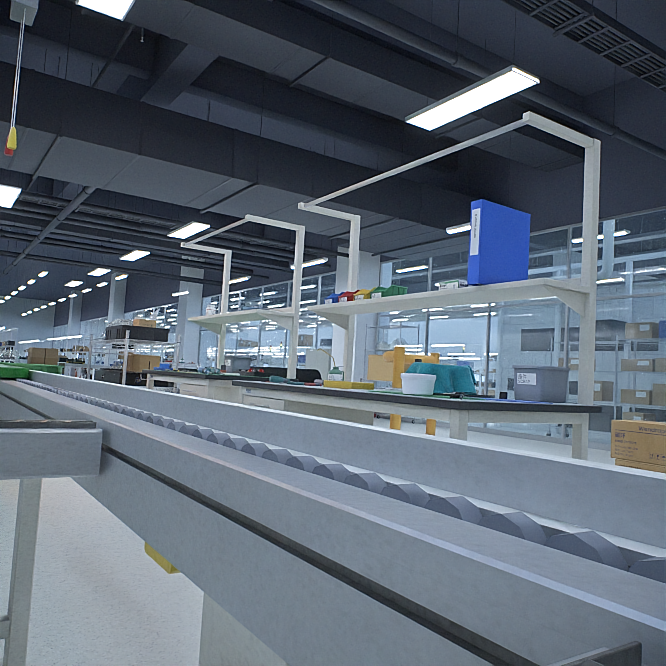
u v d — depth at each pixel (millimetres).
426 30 7822
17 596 1388
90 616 2017
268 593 365
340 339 13688
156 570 2509
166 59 8105
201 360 22318
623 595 198
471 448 357
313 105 10062
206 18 6220
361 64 7097
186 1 5956
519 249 2402
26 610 1397
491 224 2309
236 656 448
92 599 2163
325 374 14081
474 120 8190
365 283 13403
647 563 228
